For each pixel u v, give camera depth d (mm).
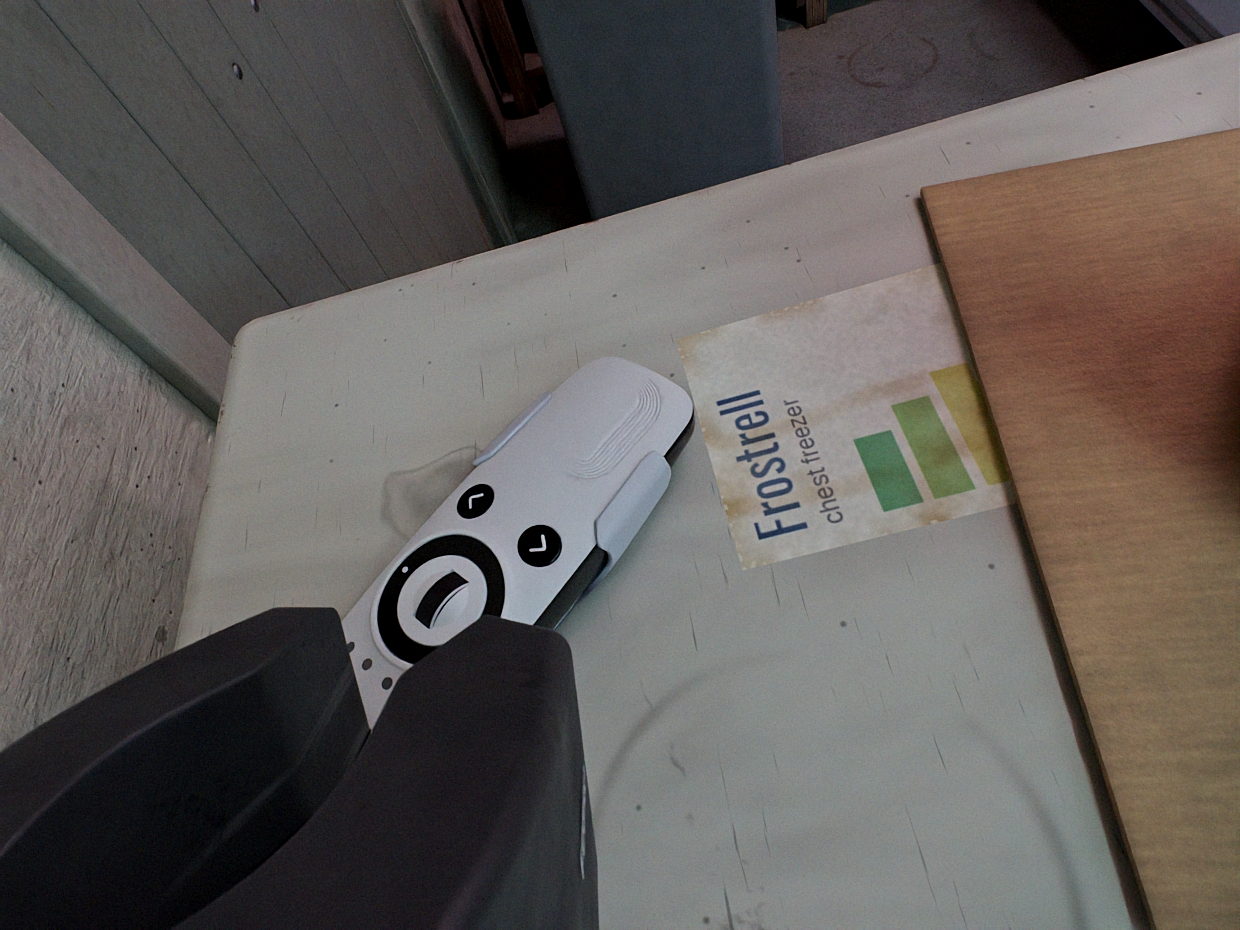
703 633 204
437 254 1033
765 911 168
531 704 111
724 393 241
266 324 318
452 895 79
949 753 175
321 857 85
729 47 1130
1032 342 219
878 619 194
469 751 101
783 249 267
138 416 407
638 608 212
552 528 206
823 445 223
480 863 83
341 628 152
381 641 200
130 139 457
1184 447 193
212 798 120
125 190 441
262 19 674
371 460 265
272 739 128
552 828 100
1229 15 1129
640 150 1292
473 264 305
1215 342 205
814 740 183
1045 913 156
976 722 176
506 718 108
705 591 209
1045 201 243
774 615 201
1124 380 206
